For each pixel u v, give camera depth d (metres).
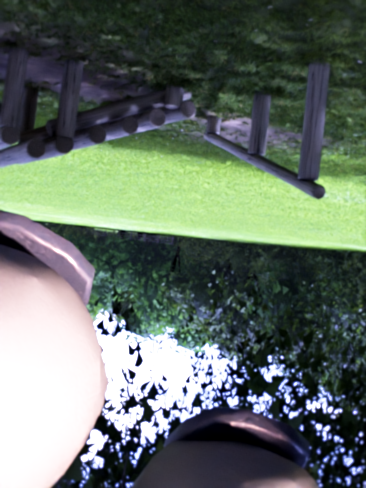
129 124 4.411
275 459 0.061
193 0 2.968
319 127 3.608
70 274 0.064
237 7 2.992
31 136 5.121
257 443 0.067
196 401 2.264
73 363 0.054
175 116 4.684
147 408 1.772
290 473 0.060
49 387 0.051
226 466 0.059
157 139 7.127
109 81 4.776
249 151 4.498
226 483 0.057
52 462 0.054
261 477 0.058
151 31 3.500
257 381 1.470
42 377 0.051
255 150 4.472
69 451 0.056
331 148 6.510
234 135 6.463
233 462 0.060
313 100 3.608
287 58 3.697
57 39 3.828
